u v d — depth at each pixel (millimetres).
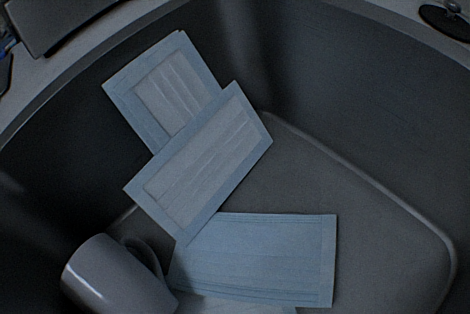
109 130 267
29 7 204
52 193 248
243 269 259
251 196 320
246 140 330
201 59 279
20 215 215
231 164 322
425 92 176
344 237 269
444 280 208
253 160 338
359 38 197
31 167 217
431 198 232
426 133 198
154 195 265
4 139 188
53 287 202
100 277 196
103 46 230
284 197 311
